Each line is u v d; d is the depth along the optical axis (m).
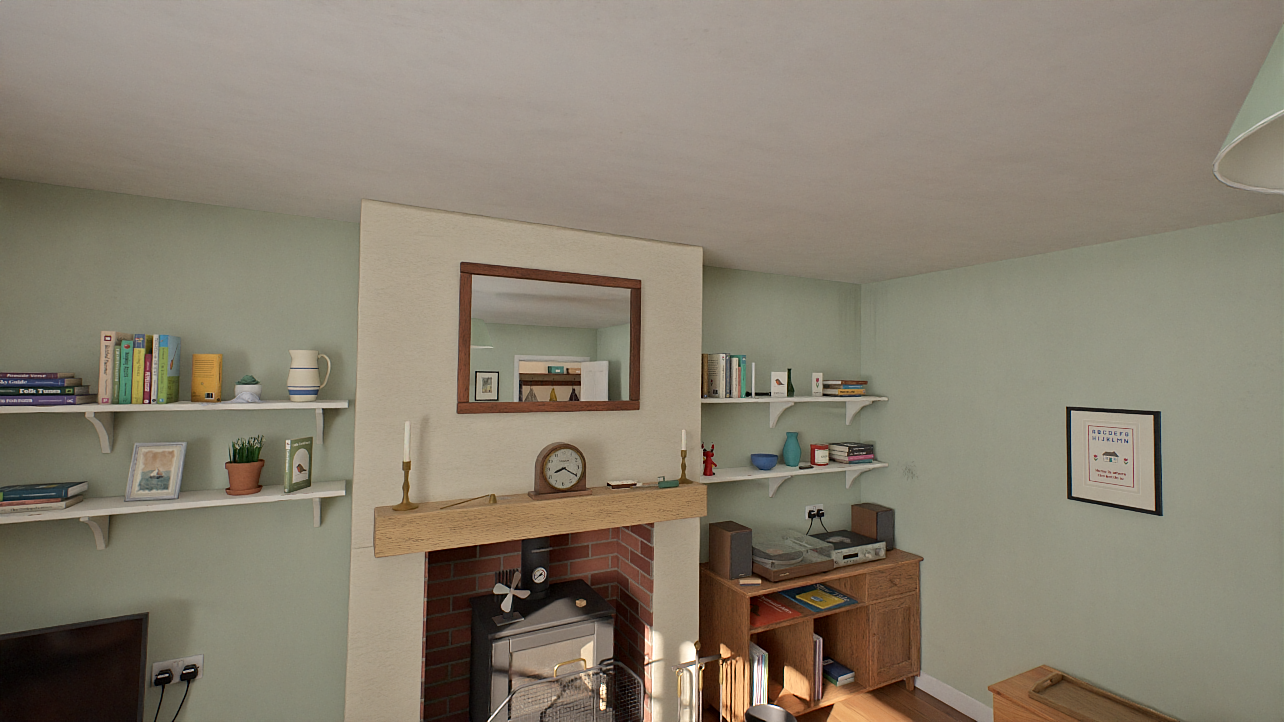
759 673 2.832
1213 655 2.253
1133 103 1.295
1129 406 2.501
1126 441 2.494
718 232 2.485
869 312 3.753
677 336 2.678
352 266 2.404
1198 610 2.293
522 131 1.473
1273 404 2.124
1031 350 2.859
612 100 1.299
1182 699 2.332
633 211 2.181
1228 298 2.236
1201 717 2.282
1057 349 2.755
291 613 2.282
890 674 3.217
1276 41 0.466
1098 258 2.617
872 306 3.733
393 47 1.104
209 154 1.677
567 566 2.809
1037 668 2.718
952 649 3.192
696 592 2.700
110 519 2.038
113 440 2.045
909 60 1.124
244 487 2.085
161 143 1.603
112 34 1.086
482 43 1.084
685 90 1.249
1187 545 2.324
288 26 1.045
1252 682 2.160
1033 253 2.833
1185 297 2.347
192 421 2.148
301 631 2.297
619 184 1.873
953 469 3.207
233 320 2.211
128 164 1.776
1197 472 2.302
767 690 3.086
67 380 1.858
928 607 3.326
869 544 3.230
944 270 3.286
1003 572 2.955
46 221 1.978
